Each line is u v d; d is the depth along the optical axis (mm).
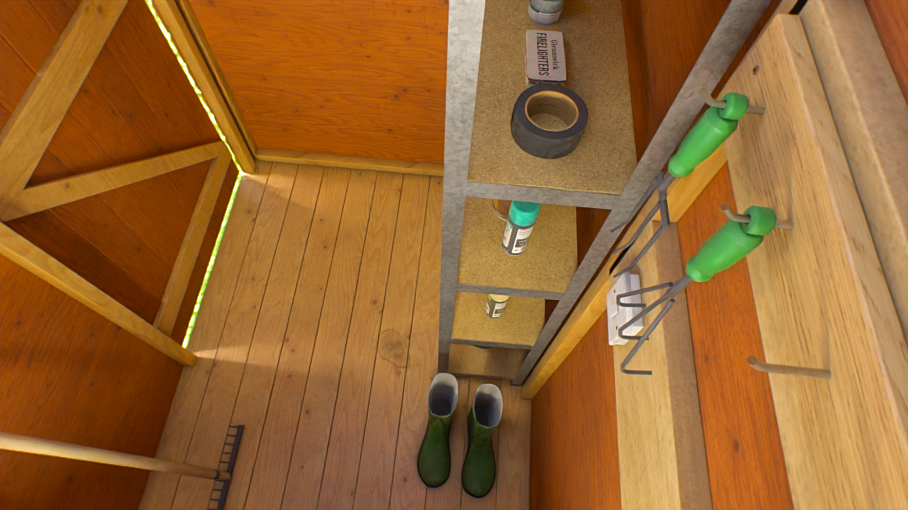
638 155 935
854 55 386
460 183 779
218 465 1699
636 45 1001
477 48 554
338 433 1763
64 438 1282
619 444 785
